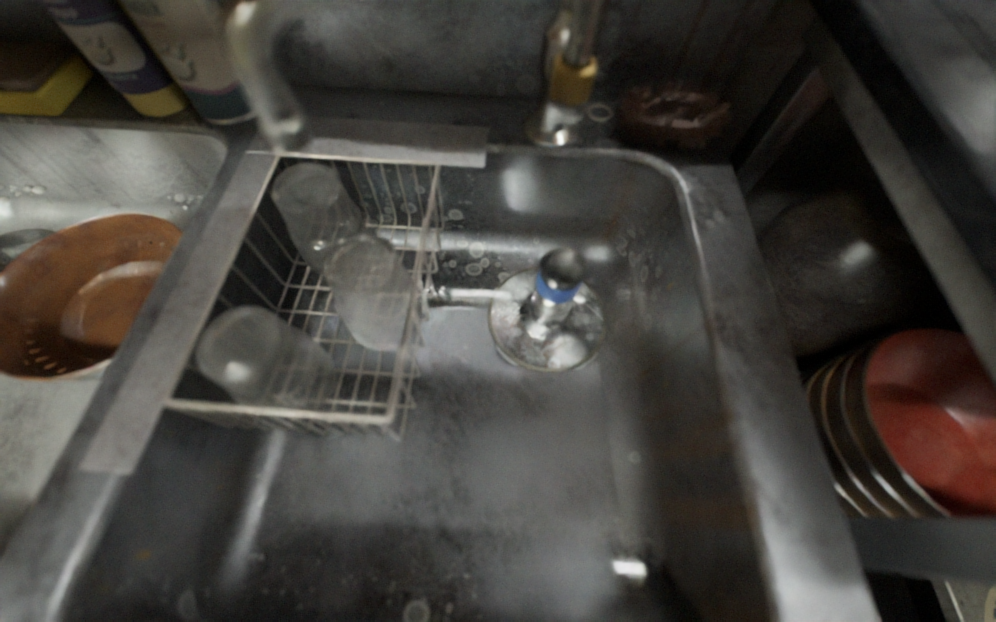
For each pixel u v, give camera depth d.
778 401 0.251
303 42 0.361
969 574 0.192
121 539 0.228
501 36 0.345
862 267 0.390
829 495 0.225
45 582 0.200
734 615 0.229
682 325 0.316
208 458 0.293
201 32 0.307
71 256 0.401
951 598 0.433
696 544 0.271
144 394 0.244
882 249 0.380
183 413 0.268
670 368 0.330
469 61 0.366
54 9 0.290
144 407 0.240
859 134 0.268
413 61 0.369
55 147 0.399
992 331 0.189
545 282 0.339
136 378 0.249
